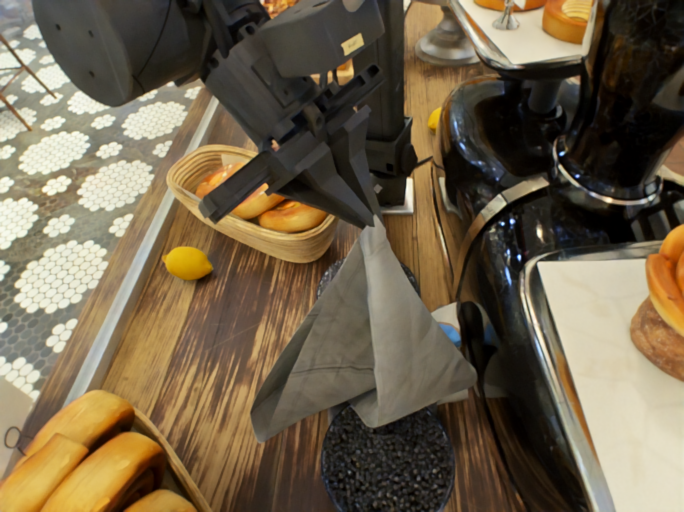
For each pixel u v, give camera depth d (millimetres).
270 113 258
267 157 275
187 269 618
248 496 456
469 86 609
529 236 414
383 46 471
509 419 392
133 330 602
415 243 658
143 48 205
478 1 537
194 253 626
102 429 363
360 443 408
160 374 556
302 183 310
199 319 604
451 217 550
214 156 732
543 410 343
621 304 308
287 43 201
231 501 454
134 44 200
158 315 615
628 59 299
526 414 359
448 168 561
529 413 354
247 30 254
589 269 329
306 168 254
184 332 593
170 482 424
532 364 361
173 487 423
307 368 395
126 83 210
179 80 267
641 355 284
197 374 551
